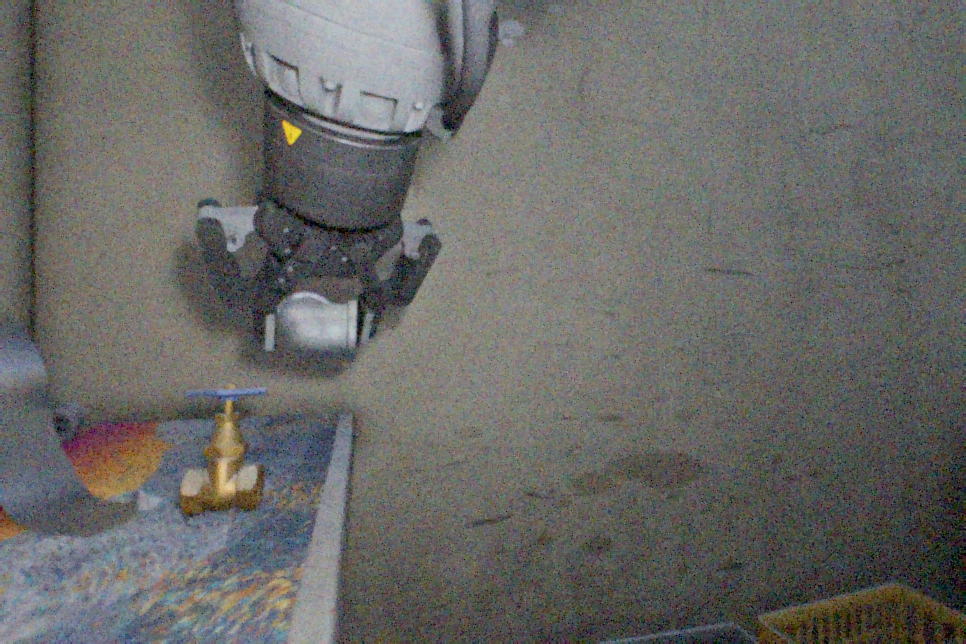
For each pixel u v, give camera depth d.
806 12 0.936
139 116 0.630
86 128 0.614
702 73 0.870
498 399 0.767
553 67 0.790
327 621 0.215
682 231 0.861
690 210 0.865
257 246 0.669
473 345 0.756
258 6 0.151
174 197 0.641
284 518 0.322
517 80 0.773
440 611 0.743
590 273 0.811
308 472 0.419
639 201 0.836
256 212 0.229
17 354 0.346
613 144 0.821
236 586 0.240
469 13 0.107
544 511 0.790
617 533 0.828
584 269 0.808
